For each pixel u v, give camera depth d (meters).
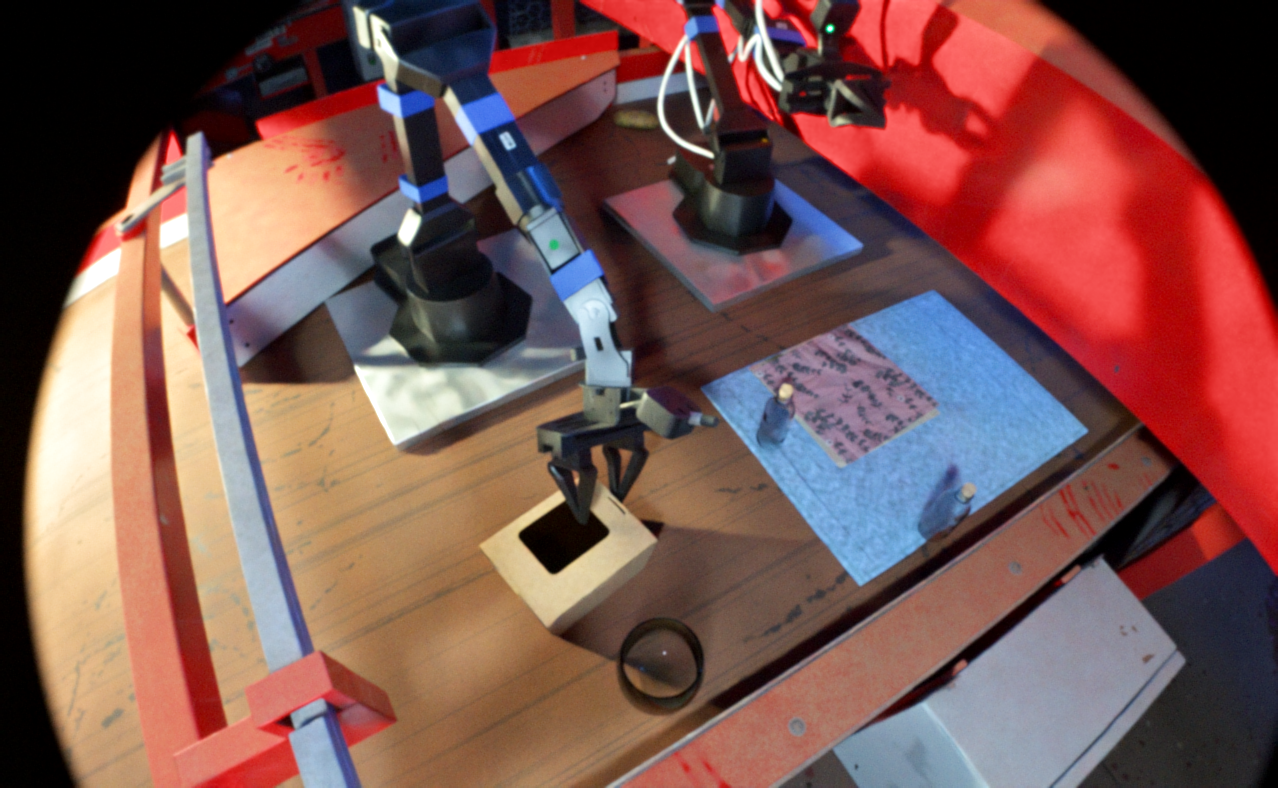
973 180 0.681
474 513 0.688
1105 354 0.639
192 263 0.433
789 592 0.663
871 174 0.814
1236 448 0.540
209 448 0.712
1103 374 0.652
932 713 0.604
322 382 0.776
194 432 0.724
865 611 0.657
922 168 0.736
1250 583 1.737
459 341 0.784
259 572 0.304
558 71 1.073
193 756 0.274
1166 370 0.580
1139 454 0.801
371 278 0.889
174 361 0.786
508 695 0.587
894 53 0.676
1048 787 0.569
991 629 0.856
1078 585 0.690
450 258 0.719
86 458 0.693
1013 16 0.533
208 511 0.667
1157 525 1.182
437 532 0.673
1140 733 1.468
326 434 0.733
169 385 0.763
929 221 0.769
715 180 0.903
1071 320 0.658
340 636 0.604
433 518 0.682
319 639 0.601
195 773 0.270
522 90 1.021
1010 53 0.550
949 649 0.633
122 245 0.538
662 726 0.581
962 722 0.599
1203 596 1.699
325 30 1.882
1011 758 0.582
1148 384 0.607
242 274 0.724
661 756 0.520
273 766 0.301
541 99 1.002
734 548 0.687
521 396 0.782
